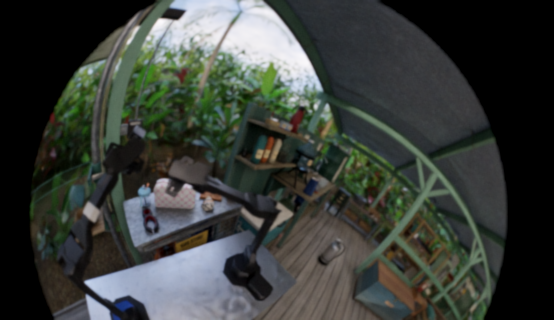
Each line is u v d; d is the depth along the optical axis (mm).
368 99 1266
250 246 672
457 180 790
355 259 2605
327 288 1815
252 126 1087
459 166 611
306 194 1703
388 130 1391
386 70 561
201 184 388
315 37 654
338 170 2811
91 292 131
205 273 664
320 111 1864
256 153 1046
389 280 1509
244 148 1198
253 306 623
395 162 2675
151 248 576
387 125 1372
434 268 2303
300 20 458
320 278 1927
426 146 1103
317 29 515
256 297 660
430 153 1151
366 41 375
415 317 1312
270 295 704
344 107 1642
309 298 1605
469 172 448
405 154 1857
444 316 926
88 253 129
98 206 170
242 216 1350
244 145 1173
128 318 264
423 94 455
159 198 689
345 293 1829
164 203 724
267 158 1245
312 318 1385
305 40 706
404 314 1234
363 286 1732
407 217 1546
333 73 1202
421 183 1305
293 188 1713
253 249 632
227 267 735
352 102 1638
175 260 640
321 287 1801
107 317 234
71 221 705
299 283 1746
